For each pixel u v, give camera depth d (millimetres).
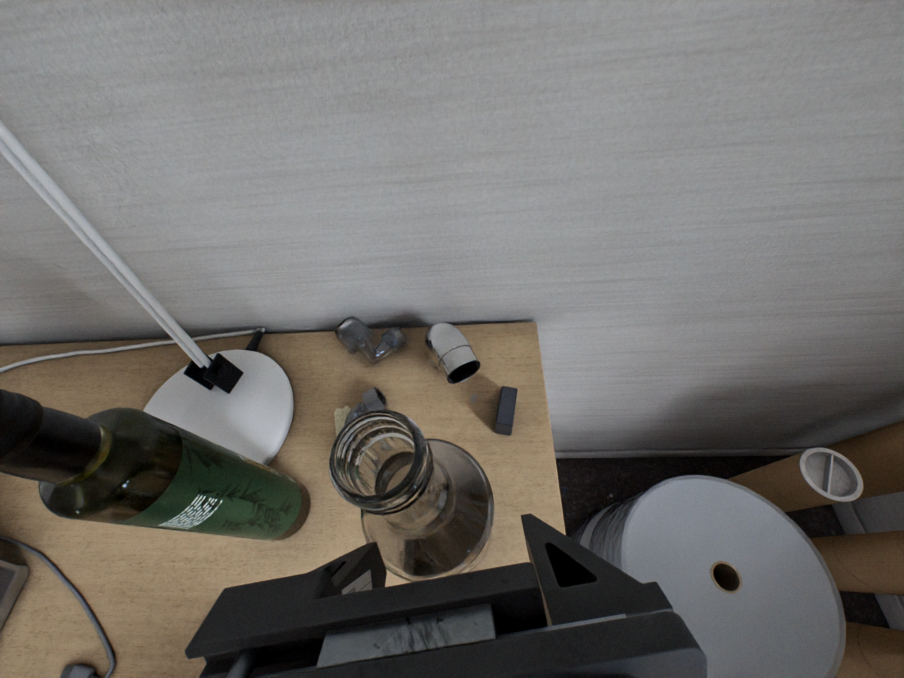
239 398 440
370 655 80
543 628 83
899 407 754
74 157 305
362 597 92
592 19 224
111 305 482
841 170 307
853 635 537
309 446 428
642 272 417
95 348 533
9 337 554
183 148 297
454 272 420
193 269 420
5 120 280
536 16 223
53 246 392
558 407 775
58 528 408
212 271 423
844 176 312
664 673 69
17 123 282
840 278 421
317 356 489
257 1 219
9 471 163
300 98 264
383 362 474
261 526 315
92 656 345
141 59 245
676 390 694
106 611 363
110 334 544
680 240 375
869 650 507
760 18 223
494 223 359
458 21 226
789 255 391
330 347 494
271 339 510
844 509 944
